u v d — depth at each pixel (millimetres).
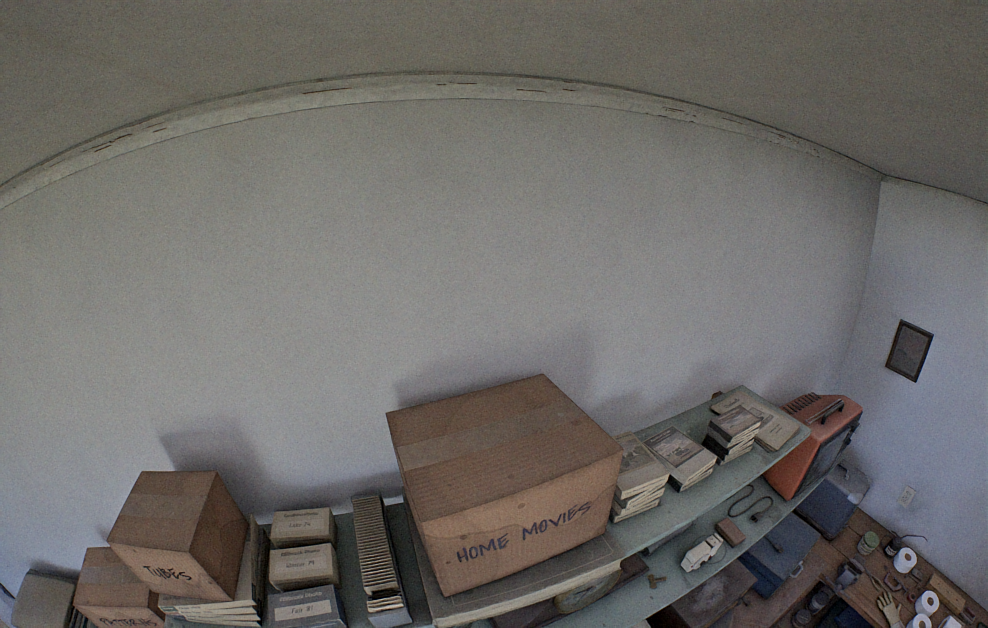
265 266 470
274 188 441
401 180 507
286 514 539
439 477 432
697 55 320
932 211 934
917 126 294
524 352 685
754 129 711
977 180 411
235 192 419
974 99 127
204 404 487
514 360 683
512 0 225
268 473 571
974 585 491
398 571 492
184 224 399
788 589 1010
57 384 341
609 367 780
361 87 427
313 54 293
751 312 938
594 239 660
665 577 777
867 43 157
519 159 560
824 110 416
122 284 375
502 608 448
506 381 692
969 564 577
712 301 847
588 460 456
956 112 177
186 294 430
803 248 967
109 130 277
